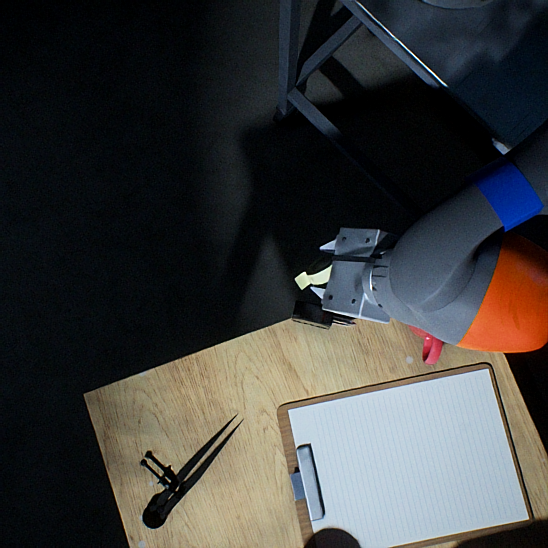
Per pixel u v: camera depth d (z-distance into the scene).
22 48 2.115
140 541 1.141
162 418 1.168
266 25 2.120
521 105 1.227
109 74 2.102
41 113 2.086
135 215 2.040
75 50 2.113
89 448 1.947
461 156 2.057
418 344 1.182
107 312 2.000
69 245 2.029
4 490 1.934
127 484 1.153
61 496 1.930
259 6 2.129
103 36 2.119
